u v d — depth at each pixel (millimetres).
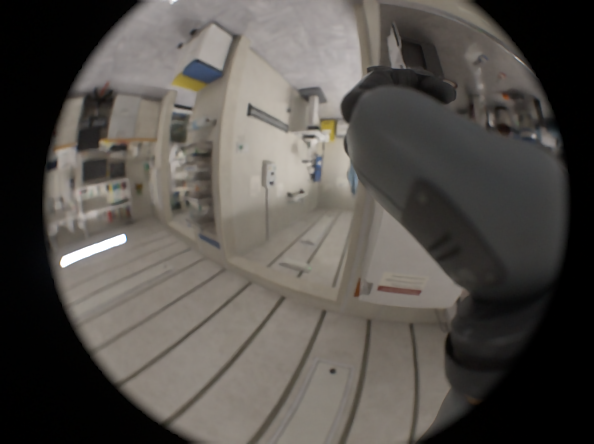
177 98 1487
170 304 635
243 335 600
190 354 370
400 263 395
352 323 738
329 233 2167
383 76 53
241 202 1330
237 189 1257
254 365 435
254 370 407
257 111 1261
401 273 398
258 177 1508
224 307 782
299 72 1369
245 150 1237
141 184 1612
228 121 919
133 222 1476
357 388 329
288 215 2330
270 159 1659
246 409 191
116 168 1117
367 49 468
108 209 999
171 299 665
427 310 614
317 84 1637
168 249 1221
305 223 2524
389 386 290
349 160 3332
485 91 138
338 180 3516
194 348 415
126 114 835
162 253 1120
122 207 1360
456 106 296
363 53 483
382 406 192
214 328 590
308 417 186
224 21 457
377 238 418
